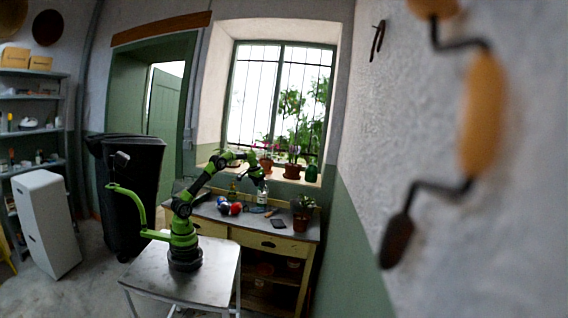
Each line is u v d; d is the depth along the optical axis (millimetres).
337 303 548
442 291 141
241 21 1349
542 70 57
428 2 134
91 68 1590
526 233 70
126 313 972
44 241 795
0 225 606
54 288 778
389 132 393
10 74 578
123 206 1417
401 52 336
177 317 1122
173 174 3190
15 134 731
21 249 765
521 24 64
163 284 654
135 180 1487
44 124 1207
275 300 1352
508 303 65
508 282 72
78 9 1140
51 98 1088
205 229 1171
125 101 1832
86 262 1238
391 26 392
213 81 1584
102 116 1653
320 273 1153
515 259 73
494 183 110
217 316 1238
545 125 61
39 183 804
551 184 56
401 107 335
